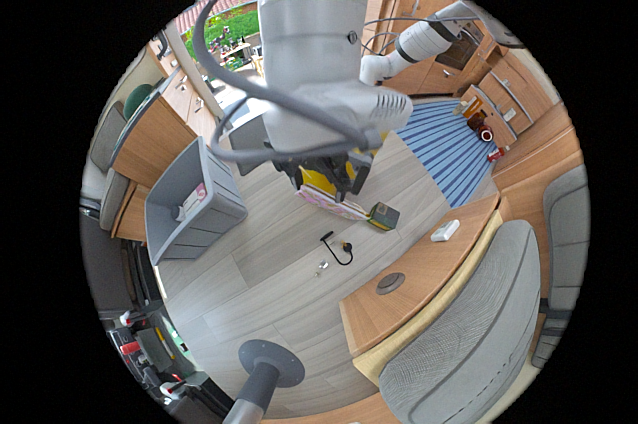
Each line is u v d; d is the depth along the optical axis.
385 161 0.564
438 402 0.051
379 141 0.068
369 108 0.057
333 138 0.065
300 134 0.055
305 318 0.426
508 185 0.515
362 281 0.464
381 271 0.474
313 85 0.061
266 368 0.312
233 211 0.398
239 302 0.417
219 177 0.375
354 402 0.328
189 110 0.284
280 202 0.503
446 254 0.281
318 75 0.058
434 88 0.599
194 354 0.309
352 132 0.057
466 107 0.679
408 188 0.545
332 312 0.436
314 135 0.059
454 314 0.137
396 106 0.061
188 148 0.300
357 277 0.466
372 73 0.294
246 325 0.399
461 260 0.225
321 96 0.053
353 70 0.063
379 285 0.353
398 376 0.105
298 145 0.061
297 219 0.494
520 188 0.182
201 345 0.337
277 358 0.367
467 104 0.621
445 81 0.541
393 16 0.135
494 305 0.094
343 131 0.055
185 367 0.330
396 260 0.481
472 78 0.522
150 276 0.376
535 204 0.141
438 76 0.483
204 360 0.312
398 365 0.122
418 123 0.640
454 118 0.711
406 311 0.210
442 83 0.559
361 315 0.288
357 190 0.184
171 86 0.143
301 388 0.343
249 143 0.543
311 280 0.456
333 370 0.379
